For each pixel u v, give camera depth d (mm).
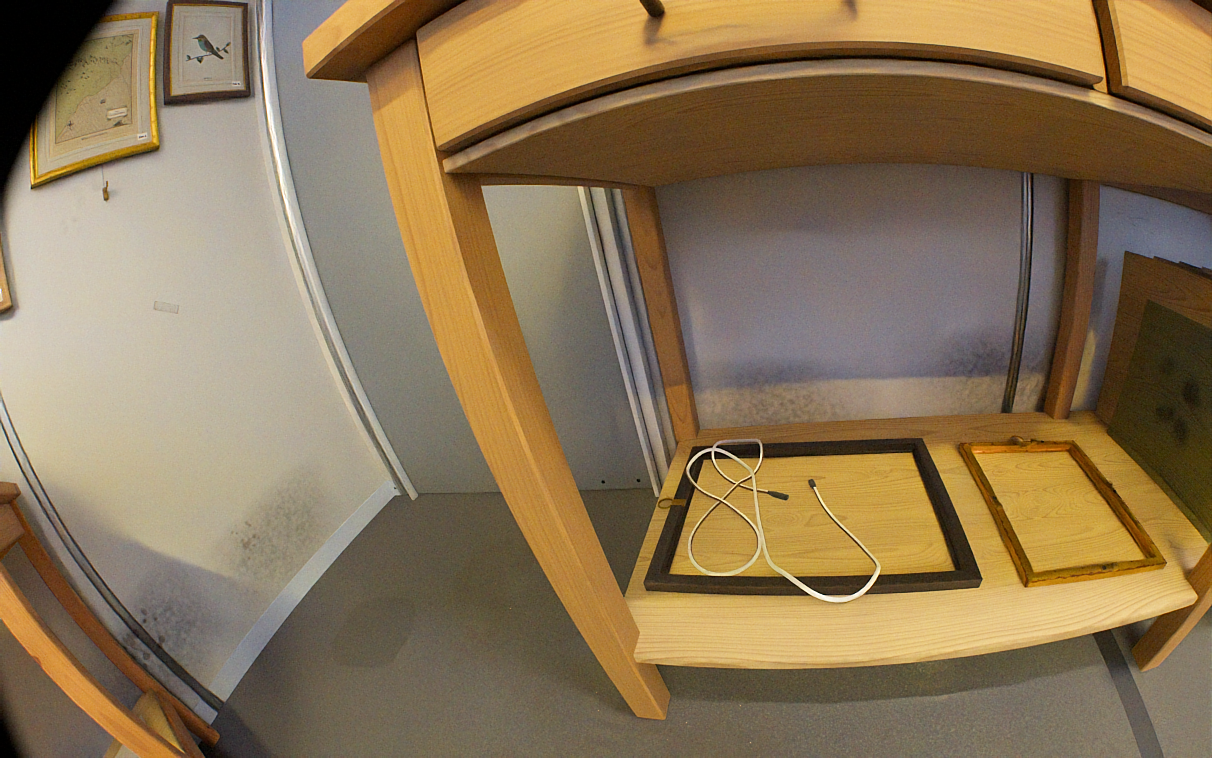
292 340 926
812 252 746
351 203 763
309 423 1008
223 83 394
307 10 399
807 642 472
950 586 477
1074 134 196
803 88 180
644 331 934
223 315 673
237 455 751
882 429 843
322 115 610
